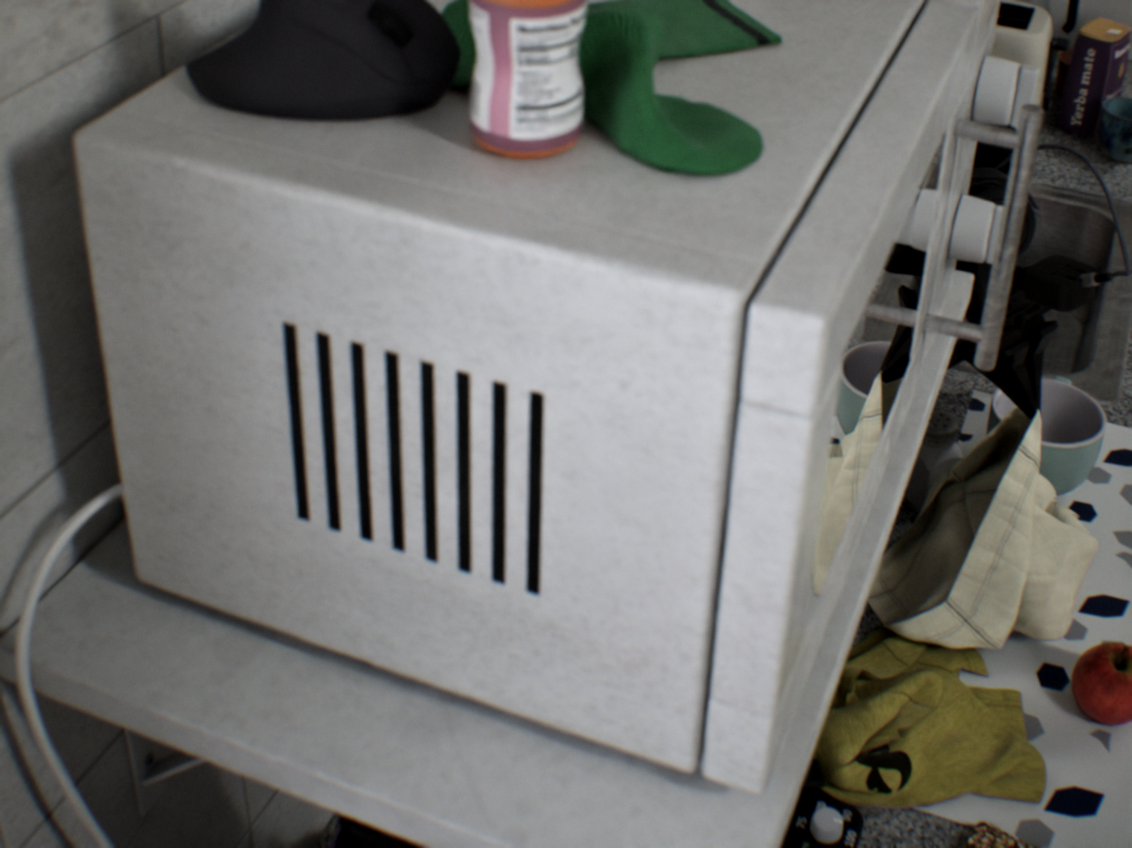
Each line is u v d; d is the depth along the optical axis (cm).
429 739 66.7
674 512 57.9
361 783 64.3
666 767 66.0
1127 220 205.6
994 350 84.7
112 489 71.7
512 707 66.3
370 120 63.7
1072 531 131.6
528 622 63.6
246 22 80.9
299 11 61.9
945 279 93.9
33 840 76.8
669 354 54.8
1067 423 155.8
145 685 68.5
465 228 56.1
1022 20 222.3
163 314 63.8
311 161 60.1
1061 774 120.4
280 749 65.7
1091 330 191.4
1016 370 129.2
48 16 65.7
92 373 74.1
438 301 57.8
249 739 66.1
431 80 64.0
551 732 67.5
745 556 57.6
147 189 61.0
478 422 59.7
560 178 59.8
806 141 63.8
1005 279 82.4
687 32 73.1
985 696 127.4
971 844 112.7
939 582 132.3
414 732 67.0
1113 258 196.0
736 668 60.3
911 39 75.2
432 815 63.1
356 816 64.9
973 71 83.2
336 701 68.4
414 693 69.1
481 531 62.2
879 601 137.3
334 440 63.1
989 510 129.8
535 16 57.7
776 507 56.0
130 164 60.8
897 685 123.9
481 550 62.7
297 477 65.0
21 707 73.7
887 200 60.2
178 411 66.1
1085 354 189.5
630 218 57.2
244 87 62.9
